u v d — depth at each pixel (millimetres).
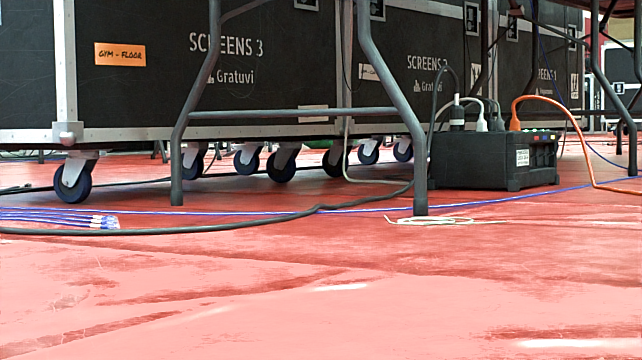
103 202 2349
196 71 2492
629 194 2348
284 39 2808
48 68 2162
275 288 1078
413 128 1875
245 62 2659
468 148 2548
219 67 2568
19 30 2205
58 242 1544
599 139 8873
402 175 3346
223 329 866
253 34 2686
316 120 2952
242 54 2647
